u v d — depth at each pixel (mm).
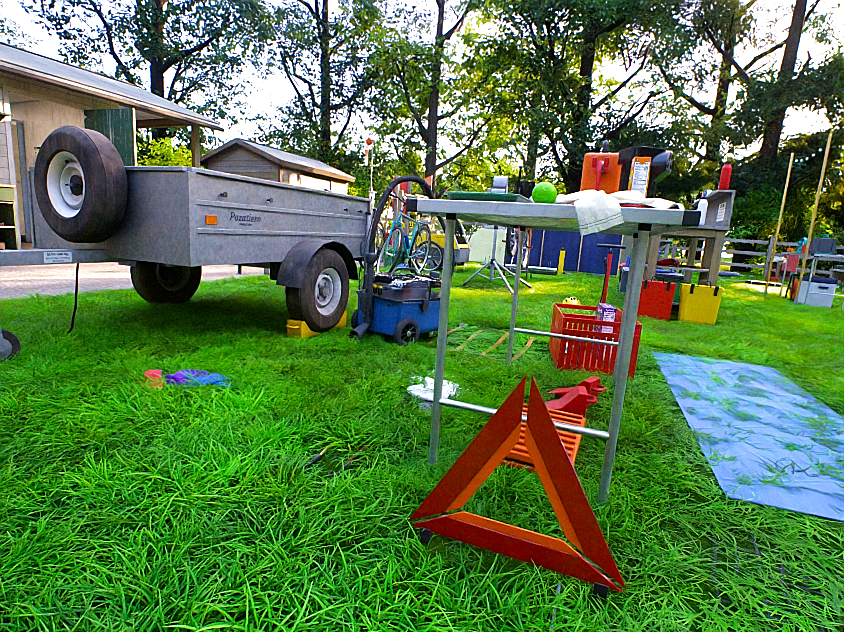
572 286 6038
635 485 1195
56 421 1325
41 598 686
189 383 1691
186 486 1016
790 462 1388
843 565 933
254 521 923
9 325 2261
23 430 1250
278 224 2409
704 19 13587
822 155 12547
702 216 3929
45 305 2704
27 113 7592
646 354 2677
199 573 786
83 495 978
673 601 815
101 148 1874
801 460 1409
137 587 721
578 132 15435
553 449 802
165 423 1352
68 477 1029
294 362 1940
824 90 12316
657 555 934
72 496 997
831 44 26501
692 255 5208
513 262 9026
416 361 2178
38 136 7563
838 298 7032
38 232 2312
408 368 2002
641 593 811
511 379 1932
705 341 3078
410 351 2207
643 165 988
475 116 16204
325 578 783
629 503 1034
